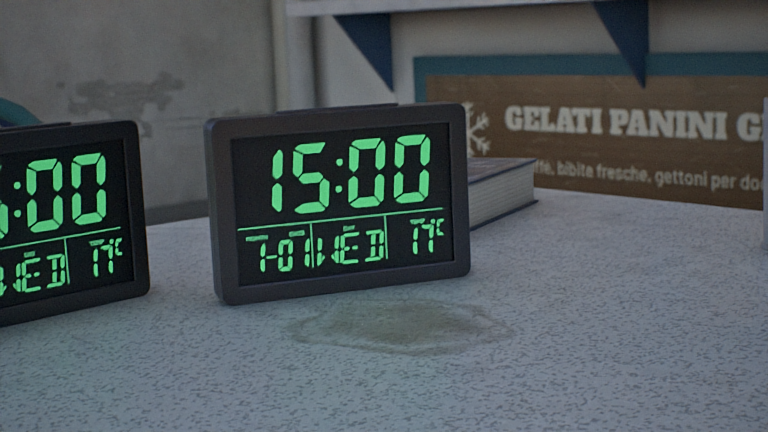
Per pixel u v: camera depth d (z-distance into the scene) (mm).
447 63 3139
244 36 3888
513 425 445
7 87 3349
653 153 2704
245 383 513
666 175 2686
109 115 3578
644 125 2711
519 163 945
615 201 965
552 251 771
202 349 571
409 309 633
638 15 2656
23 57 3374
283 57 3931
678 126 2645
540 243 800
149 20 3643
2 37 3326
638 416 448
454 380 504
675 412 450
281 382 512
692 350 531
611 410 456
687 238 794
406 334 582
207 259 797
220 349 570
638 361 519
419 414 462
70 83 3481
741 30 2530
